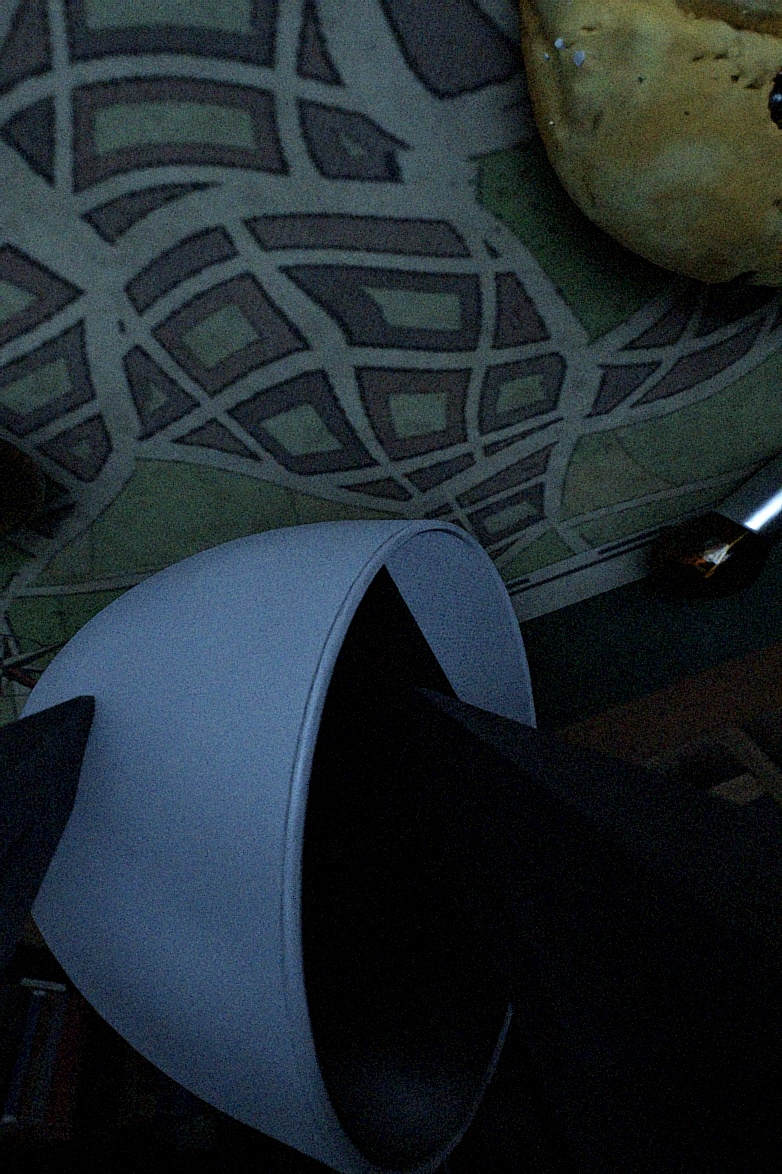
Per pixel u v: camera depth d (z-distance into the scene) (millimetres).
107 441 121
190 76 88
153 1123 1545
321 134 95
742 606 185
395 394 124
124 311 107
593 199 96
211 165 96
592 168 91
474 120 97
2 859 62
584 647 186
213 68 88
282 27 87
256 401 121
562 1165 3121
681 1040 57
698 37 76
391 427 129
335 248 106
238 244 103
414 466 136
